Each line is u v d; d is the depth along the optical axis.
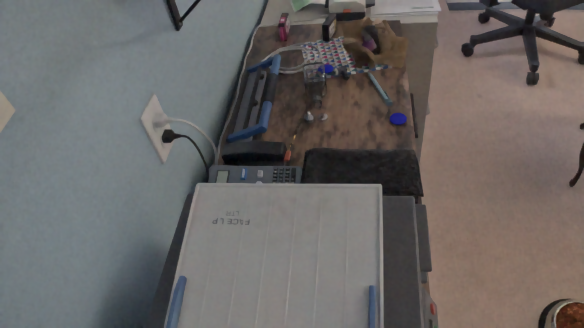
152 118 0.722
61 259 0.498
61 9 0.492
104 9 0.582
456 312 1.393
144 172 0.706
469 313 1.383
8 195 0.417
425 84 1.469
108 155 0.602
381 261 0.492
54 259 0.486
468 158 1.828
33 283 0.449
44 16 0.463
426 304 0.528
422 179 1.787
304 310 0.479
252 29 1.387
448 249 1.554
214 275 0.518
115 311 0.612
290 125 1.023
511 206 1.636
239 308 0.491
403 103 1.022
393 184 0.823
